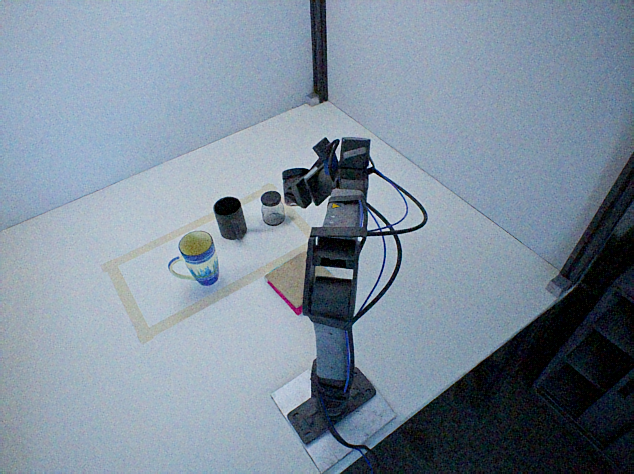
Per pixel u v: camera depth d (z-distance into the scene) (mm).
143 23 1247
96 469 915
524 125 1072
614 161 931
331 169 909
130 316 1152
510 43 1004
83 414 990
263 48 1509
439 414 1734
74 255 1297
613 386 1392
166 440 946
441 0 1106
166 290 1201
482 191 1291
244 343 1087
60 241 1336
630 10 785
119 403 1003
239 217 1262
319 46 1587
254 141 1616
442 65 1199
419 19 1192
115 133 1395
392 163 1502
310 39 1595
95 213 1408
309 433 931
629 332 1347
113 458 927
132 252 1294
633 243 1558
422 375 1014
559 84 954
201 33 1357
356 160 893
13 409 1005
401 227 1312
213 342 1093
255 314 1139
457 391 1790
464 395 1778
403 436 1687
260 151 1577
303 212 1370
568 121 975
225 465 909
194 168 1531
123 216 1393
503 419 1711
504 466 1604
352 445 857
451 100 1229
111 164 1451
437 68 1218
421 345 1063
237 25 1407
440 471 1603
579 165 1001
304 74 1674
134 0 1199
